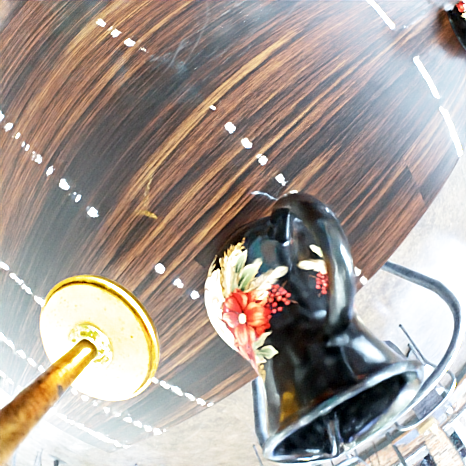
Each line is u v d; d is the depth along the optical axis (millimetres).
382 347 80
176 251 197
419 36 148
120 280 199
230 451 2020
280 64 158
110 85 146
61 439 1788
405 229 223
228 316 140
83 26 120
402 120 183
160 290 207
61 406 256
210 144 174
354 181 198
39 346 213
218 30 142
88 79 140
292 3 136
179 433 1756
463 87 172
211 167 179
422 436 2622
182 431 1744
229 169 182
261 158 182
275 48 152
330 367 76
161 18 131
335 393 62
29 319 200
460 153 203
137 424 279
